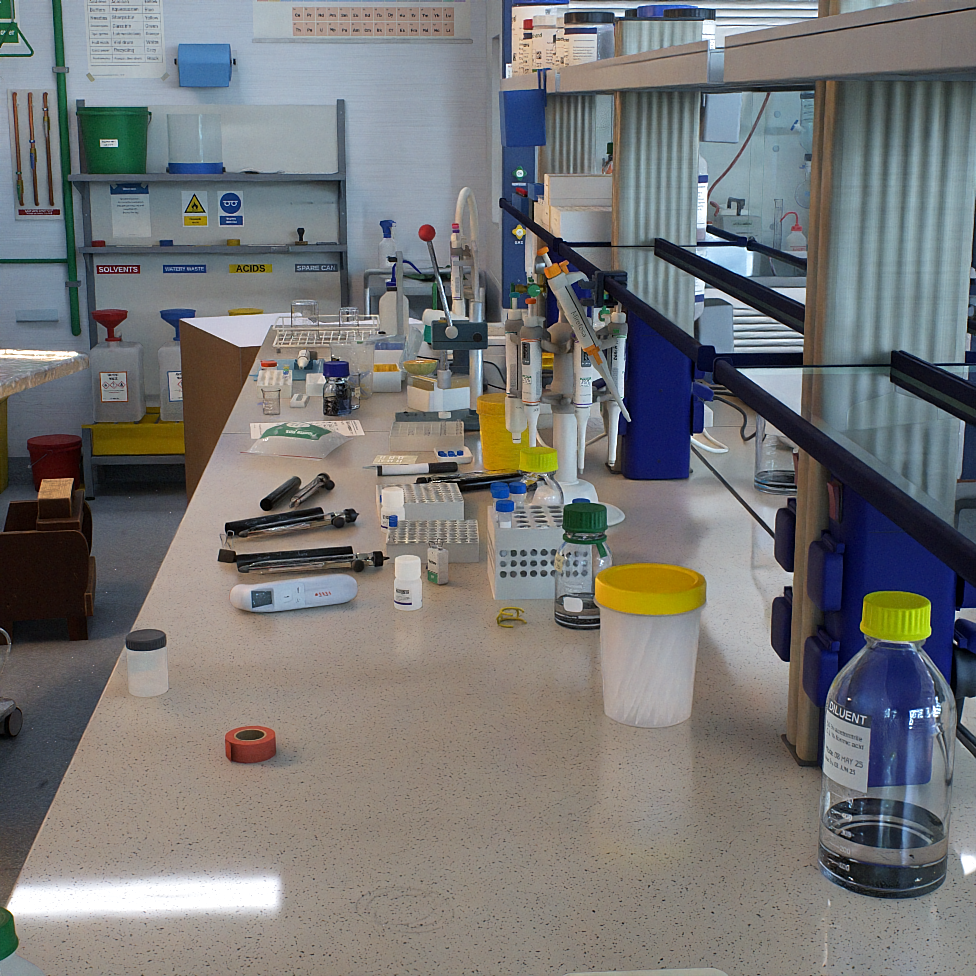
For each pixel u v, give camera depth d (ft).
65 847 4.462
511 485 6.931
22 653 15.047
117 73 20.700
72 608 15.226
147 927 4.028
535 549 6.653
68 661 14.831
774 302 6.073
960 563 2.731
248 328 16.811
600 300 6.932
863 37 3.222
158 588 6.846
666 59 5.383
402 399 11.218
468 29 20.874
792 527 5.066
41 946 3.938
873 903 4.147
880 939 3.969
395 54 20.886
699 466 9.143
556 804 4.734
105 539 18.984
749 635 6.237
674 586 5.256
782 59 3.861
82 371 21.526
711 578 6.986
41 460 21.069
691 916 4.081
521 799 4.768
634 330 8.610
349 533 7.721
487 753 5.106
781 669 5.862
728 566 7.167
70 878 4.283
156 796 4.790
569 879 4.276
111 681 5.744
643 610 5.174
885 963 3.858
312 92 20.922
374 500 8.363
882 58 3.104
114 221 21.057
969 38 2.651
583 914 4.092
